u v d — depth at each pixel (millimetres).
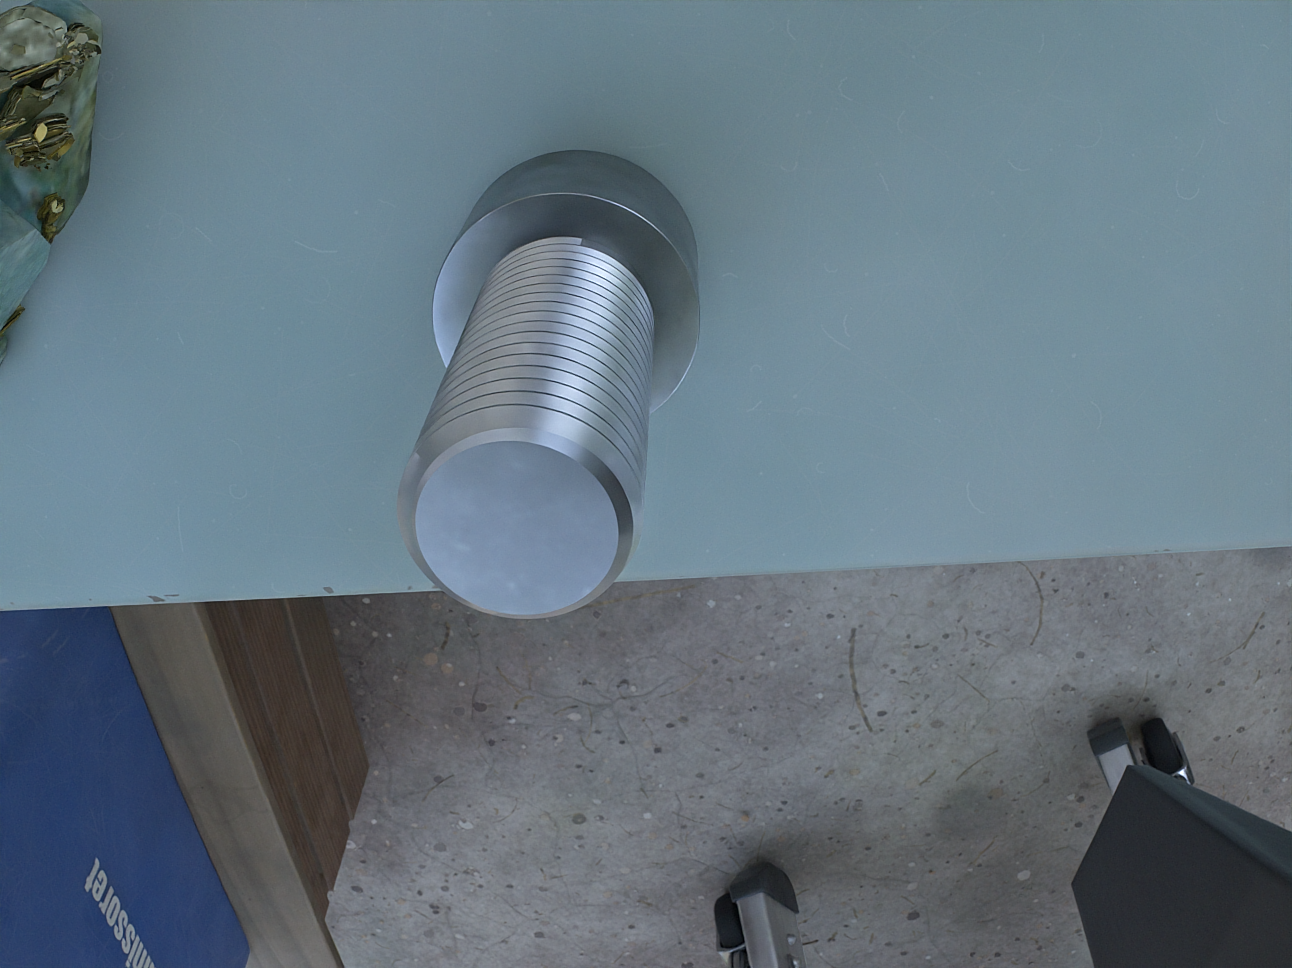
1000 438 161
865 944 1343
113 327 159
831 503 168
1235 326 148
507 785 1230
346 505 173
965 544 170
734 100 138
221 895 910
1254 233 140
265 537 177
